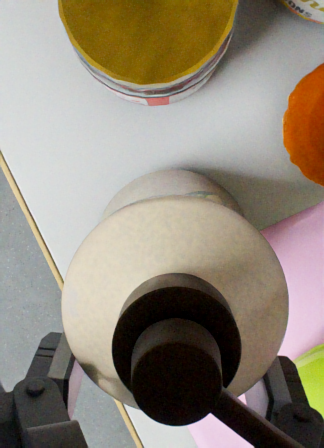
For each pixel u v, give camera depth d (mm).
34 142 282
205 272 151
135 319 134
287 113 264
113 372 162
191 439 303
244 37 273
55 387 155
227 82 276
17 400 148
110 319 155
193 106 278
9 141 282
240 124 279
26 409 145
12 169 284
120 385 165
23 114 280
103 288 157
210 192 243
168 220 159
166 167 283
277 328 165
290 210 285
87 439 1269
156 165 283
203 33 190
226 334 135
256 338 160
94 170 283
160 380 115
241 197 284
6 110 280
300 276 289
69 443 128
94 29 191
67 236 288
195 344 114
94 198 285
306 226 286
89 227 288
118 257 157
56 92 278
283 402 161
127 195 249
